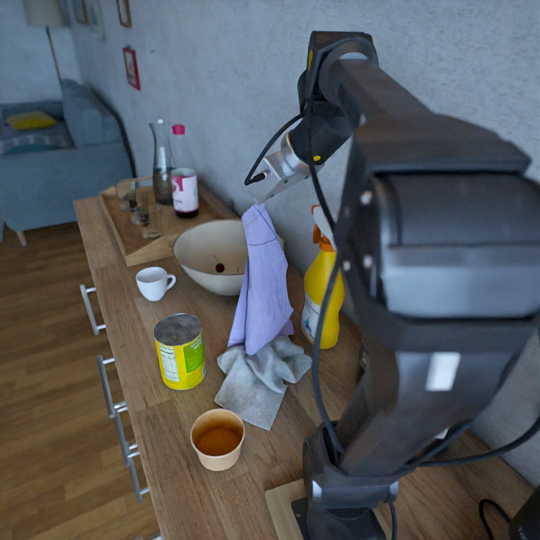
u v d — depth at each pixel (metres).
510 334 0.168
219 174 1.265
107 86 3.006
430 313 0.170
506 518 0.462
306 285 0.684
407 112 0.225
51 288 2.234
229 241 0.947
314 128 0.432
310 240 0.856
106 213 1.147
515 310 0.172
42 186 2.436
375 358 0.195
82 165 2.493
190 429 0.566
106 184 2.618
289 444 0.549
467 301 0.169
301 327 0.746
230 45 0.972
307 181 0.809
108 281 0.884
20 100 4.493
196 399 0.612
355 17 0.583
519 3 0.386
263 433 0.563
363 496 0.353
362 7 0.566
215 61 1.077
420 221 0.165
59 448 1.399
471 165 0.186
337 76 0.314
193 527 0.455
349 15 0.592
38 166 2.379
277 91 0.828
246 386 0.618
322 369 0.669
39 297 2.160
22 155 2.372
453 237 0.166
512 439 0.516
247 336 0.642
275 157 0.459
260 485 0.499
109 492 1.271
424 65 0.498
